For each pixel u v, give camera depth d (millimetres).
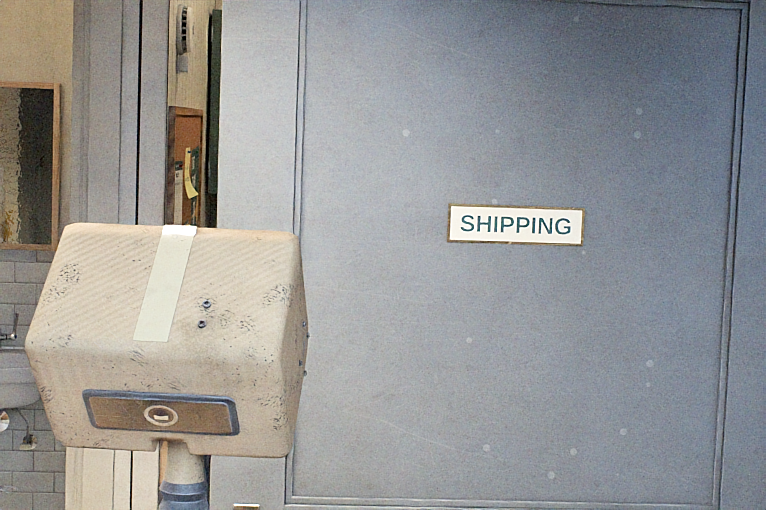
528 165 2263
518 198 2267
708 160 2279
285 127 2221
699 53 2262
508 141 2257
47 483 4968
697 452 2324
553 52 2248
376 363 2278
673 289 2296
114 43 3254
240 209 2228
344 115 2237
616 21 2250
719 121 2275
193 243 992
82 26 3290
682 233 2288
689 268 2294
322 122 2236
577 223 2274
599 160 2269
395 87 2238
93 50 3253
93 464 3342
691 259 2293
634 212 2280
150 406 963
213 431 979
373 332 2273
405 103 2241
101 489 3349
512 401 2297
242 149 2220
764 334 2298
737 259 2284
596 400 2305
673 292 2296
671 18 2254
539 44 2246
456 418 2294
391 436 2290
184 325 938
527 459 2307
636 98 2263
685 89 2266
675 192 2281
